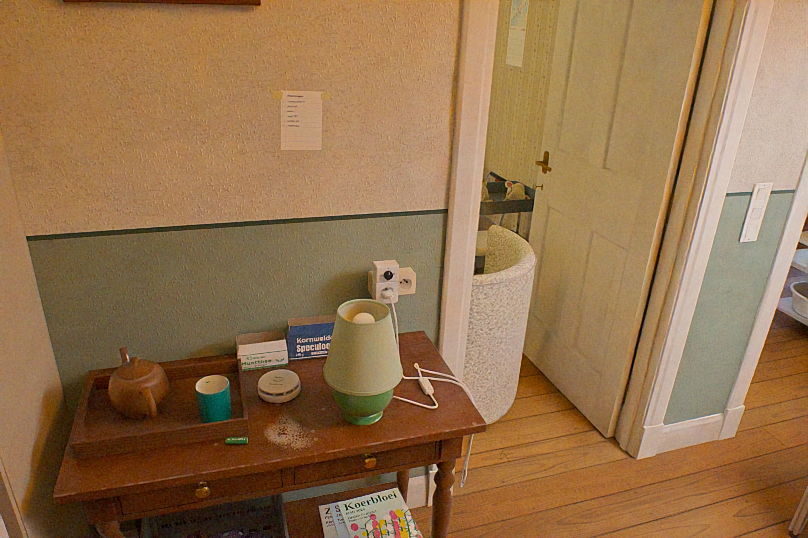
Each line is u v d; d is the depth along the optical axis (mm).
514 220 3721
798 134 2015
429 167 1648
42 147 1333
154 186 1446
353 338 1310
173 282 1561
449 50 1529
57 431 1499
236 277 1609
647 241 2202
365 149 1571
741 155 1973
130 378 1351
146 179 1433
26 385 1308
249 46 1381
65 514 1486
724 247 2127
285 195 1556
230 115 1432
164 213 1480
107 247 1471
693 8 1876
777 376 3074
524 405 2773
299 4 1376
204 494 1310
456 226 1730
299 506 1901
